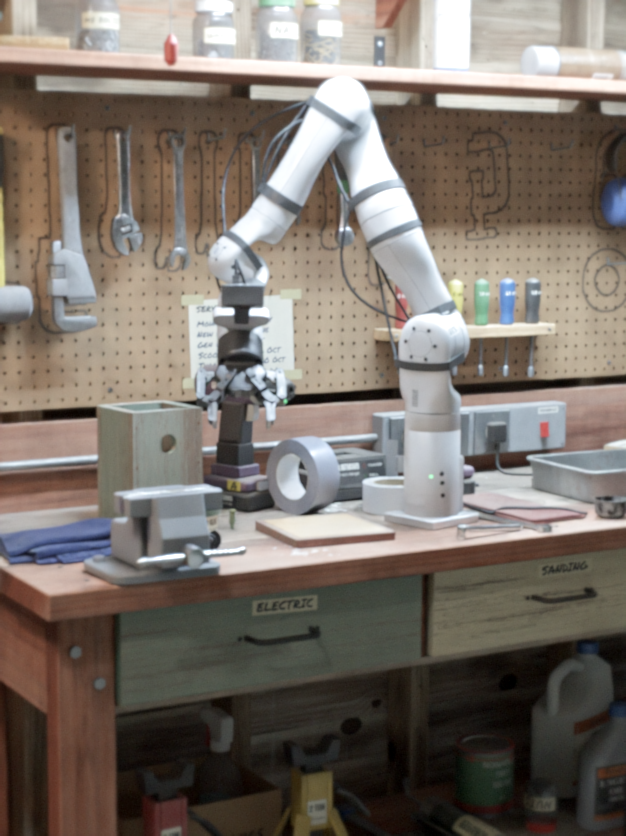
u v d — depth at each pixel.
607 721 3.271
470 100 3.319
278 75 2.718
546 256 3.306
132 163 2.835
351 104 2.697
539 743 3.223
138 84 2.955
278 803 2.827
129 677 2.329
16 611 2.424
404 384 2.693
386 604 2.536
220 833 2.581
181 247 2.846
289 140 2.940
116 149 2.817
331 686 3.308
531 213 3.275
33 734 2.893
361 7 3.162
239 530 2.657
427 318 2.657
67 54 2.528
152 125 2.845
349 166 2.765
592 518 2.776
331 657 2.497
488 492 3.022
